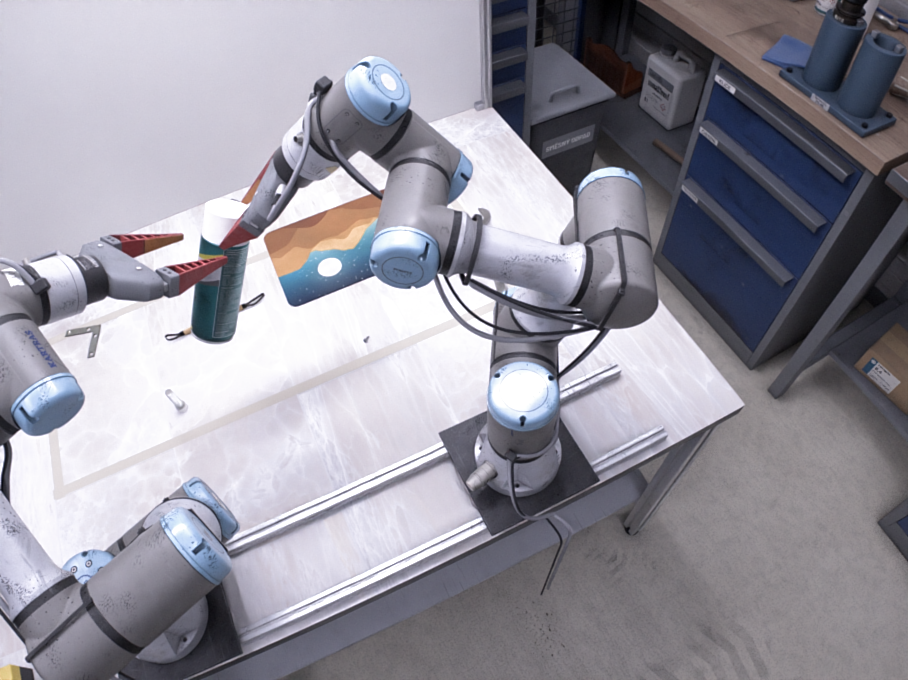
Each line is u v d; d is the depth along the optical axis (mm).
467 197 1252
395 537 874
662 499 1359
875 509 1586
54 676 408
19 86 912
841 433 1720
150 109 1066
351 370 1033
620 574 1539
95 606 433
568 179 2063
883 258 1237
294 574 848
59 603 433
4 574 429
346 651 1461
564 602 1508
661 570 1538
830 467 1664
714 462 1694
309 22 1083
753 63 1289
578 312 607
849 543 1540
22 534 452
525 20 1414
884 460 1664
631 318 579
